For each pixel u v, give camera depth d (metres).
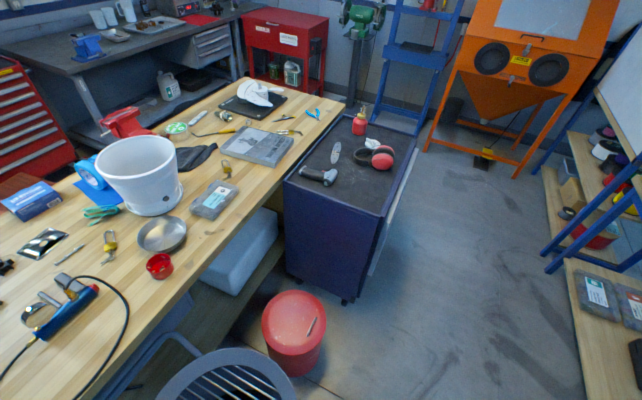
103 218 1.045
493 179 2.790
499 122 3.248
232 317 1.510
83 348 0.744
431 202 2.508
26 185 1.964
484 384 1.538
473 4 2.721
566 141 3.082
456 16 2.552
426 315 1.787
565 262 1.886
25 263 0.902
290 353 1.245
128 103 2.996
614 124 1.855
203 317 1.501
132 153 1.080
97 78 2.773
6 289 0.840
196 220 1.065
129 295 0.850
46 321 0.735
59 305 0.792
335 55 3.577
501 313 1.826
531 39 2.143
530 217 2.452
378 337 1.676
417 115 3.258
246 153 1.319
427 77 3.281
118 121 1.256
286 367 1.396
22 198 1.014
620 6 2.339
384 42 3.250
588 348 1.501
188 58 2.898
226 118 1.529
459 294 1.902
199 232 1.027
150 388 1.270
